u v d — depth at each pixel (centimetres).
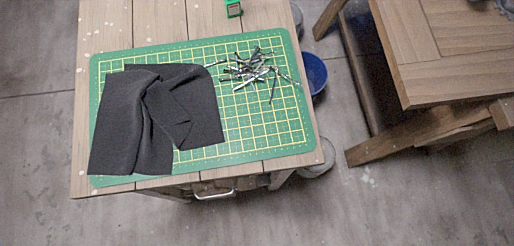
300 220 128.0
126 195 129.8
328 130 141.0
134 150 53.4
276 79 59.5
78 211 127.3
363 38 157.6
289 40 62.4
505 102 70.3
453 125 83.7
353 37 157.7
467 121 79.7
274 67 60.4
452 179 134.8
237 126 56.2
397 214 129.5
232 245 124.3
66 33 155.0
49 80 146.4
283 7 65.4
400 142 103.5
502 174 136.0
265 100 58.0
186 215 127.7
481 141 140.8
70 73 147.8
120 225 125.8
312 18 161.0
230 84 59.0
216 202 129.6
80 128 55.8
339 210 129.6
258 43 62.1
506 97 70.7
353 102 145.8
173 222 126.7
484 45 72.2
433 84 67.5
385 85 149.1
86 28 62.8
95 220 126.3
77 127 55.9
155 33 62.7
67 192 129.7
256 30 63.4
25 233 124.1
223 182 110.1
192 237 124.9
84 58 60.5
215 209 128.7
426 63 69.2
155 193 82.2
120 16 63.9
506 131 142.6
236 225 126.8
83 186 52.5
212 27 63.4
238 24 63.8
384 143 111.4
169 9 64.7
